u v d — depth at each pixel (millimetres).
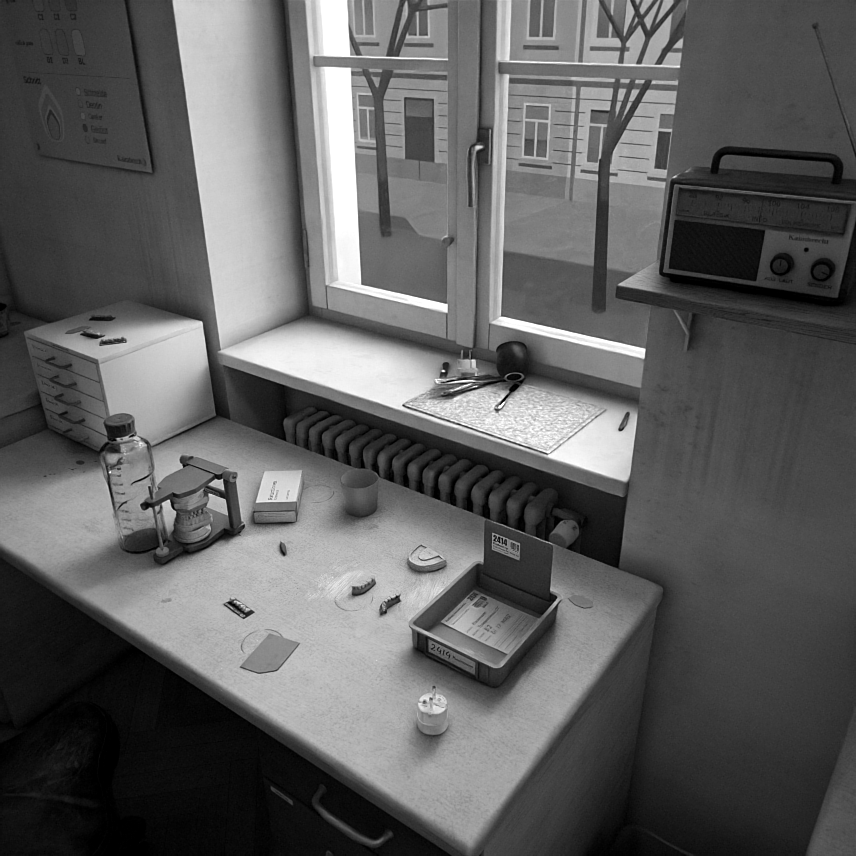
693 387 1320
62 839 1321
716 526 1393
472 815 1059
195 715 2242
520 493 1757
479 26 1608
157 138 1876
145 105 1857
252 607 1431
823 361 1184
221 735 2180
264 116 1957
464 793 1089
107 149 1983
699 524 1411
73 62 1933
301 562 1546
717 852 1684
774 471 1293
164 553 1536
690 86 1149
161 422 1954
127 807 1986
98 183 2080
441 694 1246
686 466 1383
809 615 1353
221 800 2001
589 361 1762
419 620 1336
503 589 1432
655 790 1722
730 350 1260
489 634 1357
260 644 1345
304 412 2124
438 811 1065
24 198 2321
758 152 1039
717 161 1071
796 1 1035
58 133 2079
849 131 1006
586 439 1596
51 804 1371
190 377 1991
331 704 1230
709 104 1143
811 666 1387
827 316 994
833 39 1027
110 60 1850
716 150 1161
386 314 2063
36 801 1371
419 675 1282
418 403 1740
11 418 2003
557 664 1300
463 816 1058
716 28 1101
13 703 2169
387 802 1088
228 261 1985
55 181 2194
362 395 1788
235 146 1910
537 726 1189
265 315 2135
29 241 2396
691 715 1585
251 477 1829
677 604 1504
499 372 1810
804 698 1419
